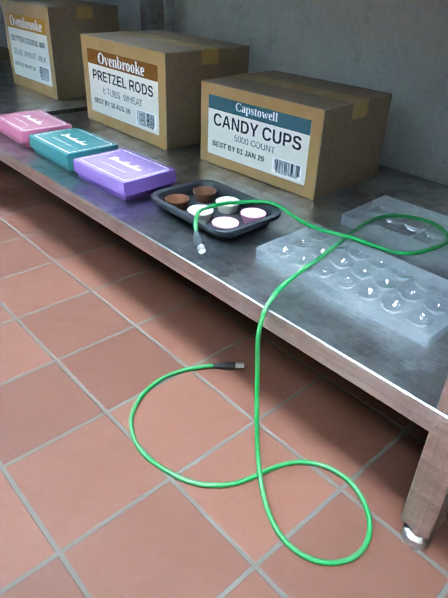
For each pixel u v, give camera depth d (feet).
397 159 3.793
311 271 2.420
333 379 2.789
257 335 2.135
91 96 4.381
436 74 3.395
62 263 3.722
